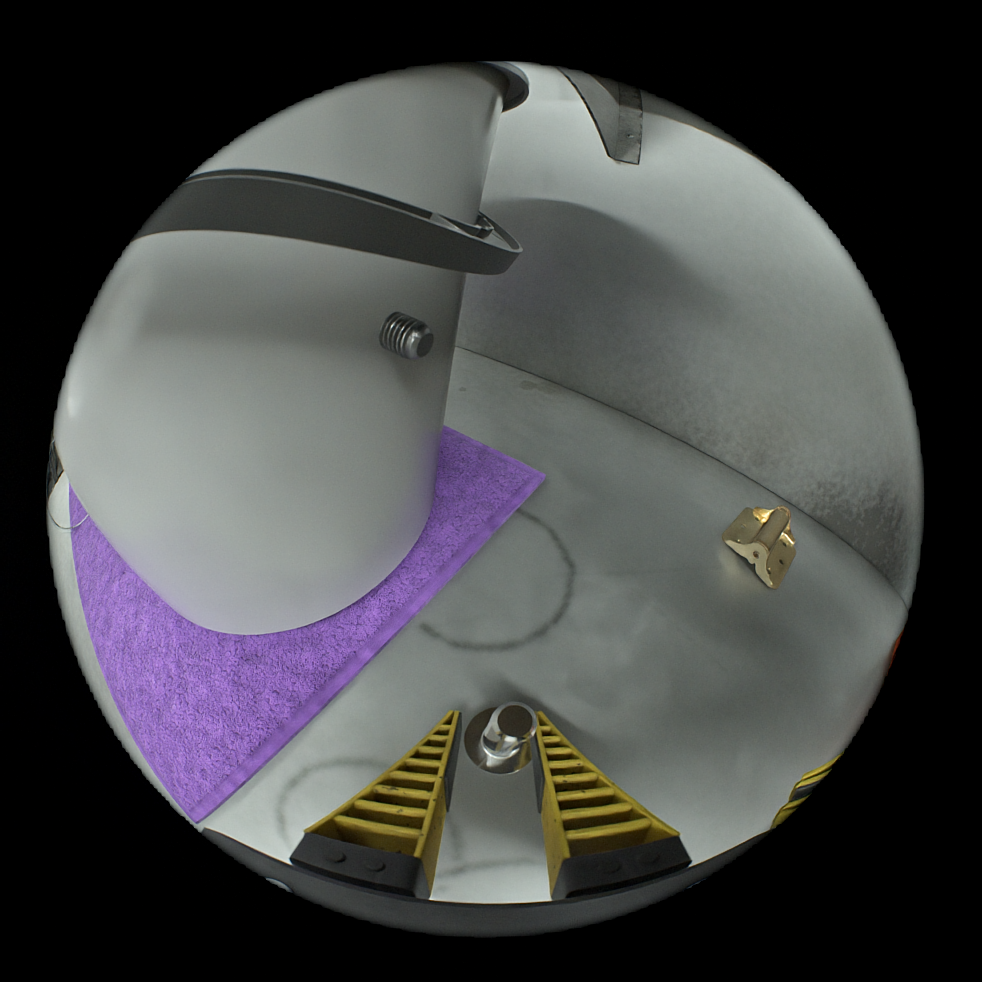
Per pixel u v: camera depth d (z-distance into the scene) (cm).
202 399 7.5
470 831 12.2
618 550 24.1
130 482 7.7
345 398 10.7
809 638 19.1
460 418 32.9
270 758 13.0
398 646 18.5
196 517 9.8
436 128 6.5
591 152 22.0
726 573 23.1
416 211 7.1
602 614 20.7
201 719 13.2
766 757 13.6
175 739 11.7
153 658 14.6
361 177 6.3
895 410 16.2
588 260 29.2
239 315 6.7
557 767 9.9
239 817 10.1
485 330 40.1
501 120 23.1
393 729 15.4
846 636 18.7
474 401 35.1
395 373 12.0
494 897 9.4
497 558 23.0
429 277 10.7
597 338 33.3
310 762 13.5
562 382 38.4
